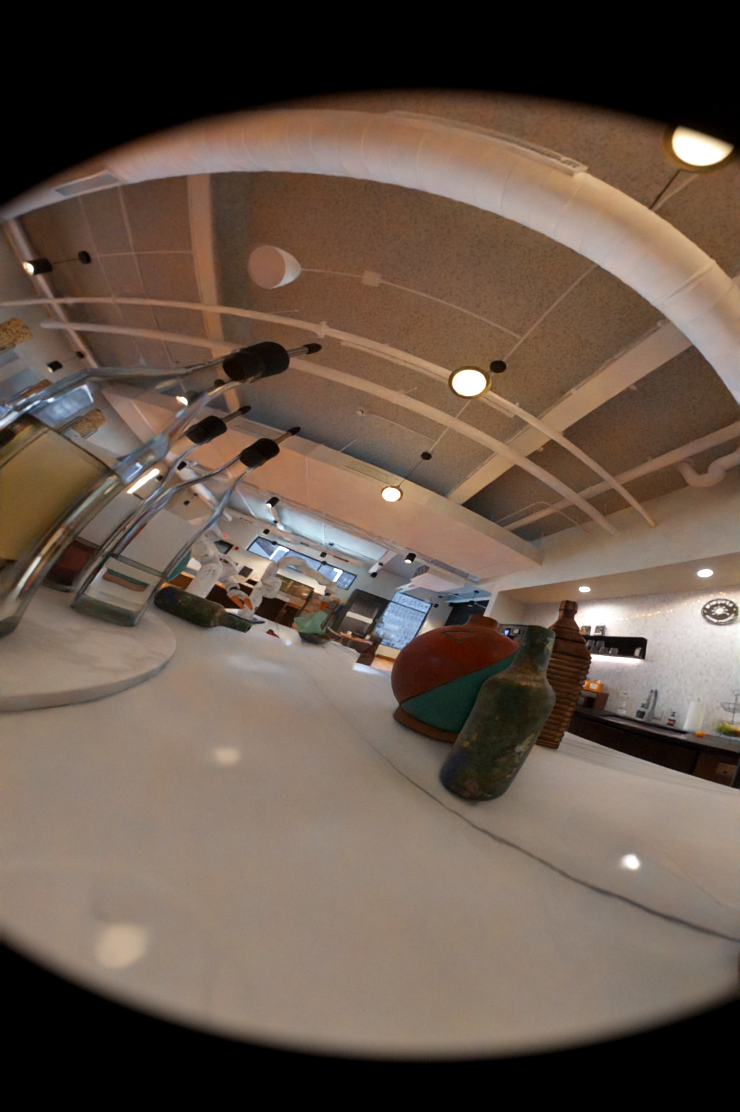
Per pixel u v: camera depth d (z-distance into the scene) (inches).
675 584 63.02
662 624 65.46
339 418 80.82
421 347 43.18
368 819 2.16
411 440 85.77
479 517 105.80
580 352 32.61
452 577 175.80
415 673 7.75
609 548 80.80
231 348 35.74
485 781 3.35
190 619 9.50
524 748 3.76
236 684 5.85
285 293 24.75
